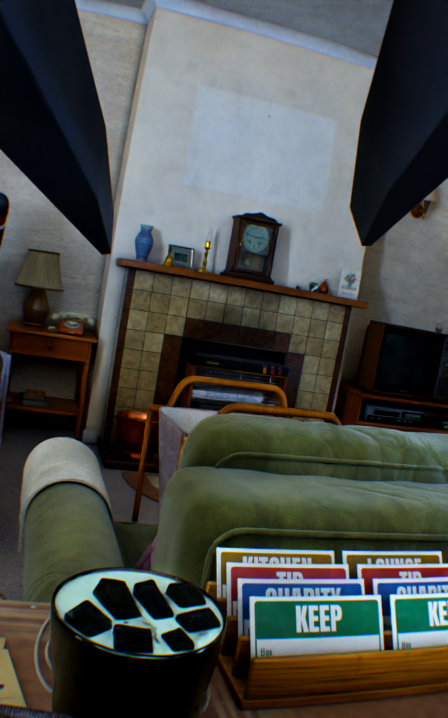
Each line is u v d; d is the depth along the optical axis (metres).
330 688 0.394
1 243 3.237
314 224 3.763
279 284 3.766
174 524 0.628
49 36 0.069
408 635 0.434
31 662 0.385
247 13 3.341
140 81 3.419
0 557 2.044
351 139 3.735
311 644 0.408
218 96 3.474
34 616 0.441
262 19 3.391
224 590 0.467
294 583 0.443
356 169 0.103
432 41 0.074
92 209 0.087
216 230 3.606
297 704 0.389
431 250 4.352
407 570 0.501
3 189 3.520
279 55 3.525
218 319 3.561
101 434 3.573
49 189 0.082
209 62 3.425
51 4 0.071
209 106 3.470
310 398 3.802
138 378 3.494
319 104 3.643
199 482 0.649
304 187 3.706
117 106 3.614
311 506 0.636
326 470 0.733
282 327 3.675
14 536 2.225
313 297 3.608
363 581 0.462
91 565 0.800
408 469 0.771
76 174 0.079
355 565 0.511
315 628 0.414
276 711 0.382
